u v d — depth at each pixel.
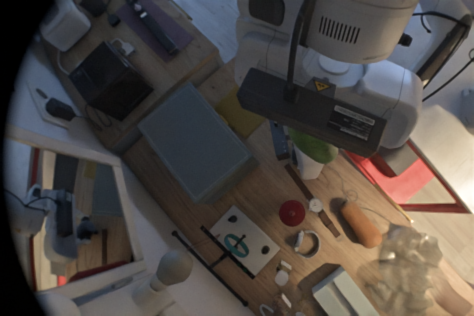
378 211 0.667
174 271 0.304
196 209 0.673
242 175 0.647
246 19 0.231
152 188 0.683
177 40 0.698
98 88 0.540
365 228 0.610
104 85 0.540
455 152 0.675
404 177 1.211
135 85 0.607
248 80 0.206
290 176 0.685
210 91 0.728
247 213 0.670
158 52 0.694
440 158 0.673
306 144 0.323
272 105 0.202
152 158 0.697
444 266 0.641
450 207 0.736
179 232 0.668
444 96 0.702
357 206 0.633
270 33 0.230
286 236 0.659
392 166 1.119
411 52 0.726
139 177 0.688
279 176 0.685
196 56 0.692
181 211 0.672
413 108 0.215
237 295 0.417
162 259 0.312
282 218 0.494
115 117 0.630
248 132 0.703
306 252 0.652
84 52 0.704
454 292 0.628
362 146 0.197
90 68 0.549
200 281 0.559
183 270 0.311
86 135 0.616
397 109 0.219
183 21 0.713
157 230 0.578
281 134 0.556
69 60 0.701
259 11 0.185
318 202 0.662
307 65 0.231
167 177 0.688
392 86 0.221
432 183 1.423
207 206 0.674
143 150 0.701
